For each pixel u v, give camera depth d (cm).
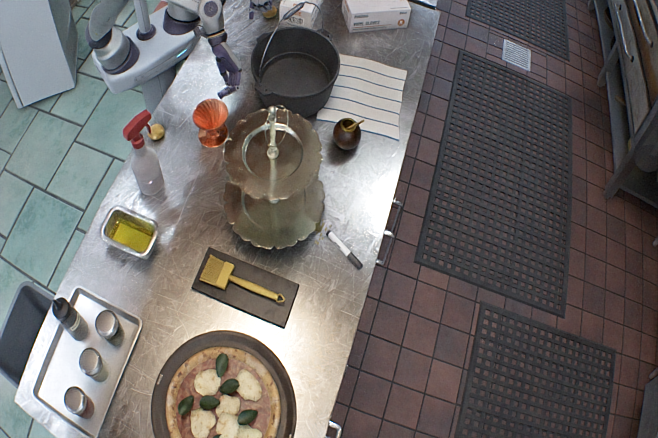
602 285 245.6
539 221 261.1
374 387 213.9
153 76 188.7
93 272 131.2
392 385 214.9
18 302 157.2
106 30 157.8
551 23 349.6
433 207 260.7
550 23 349.4
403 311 231.8
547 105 305.3
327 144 158.0
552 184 274.1
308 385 122.5
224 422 114.6
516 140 287.0
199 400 117.1
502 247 251.5
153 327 125.8
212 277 131.4
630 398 214.3
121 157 259.9
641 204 275.2
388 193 151.2
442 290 238.4
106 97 279.3
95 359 110.2
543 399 214.6
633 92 242.9
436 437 205.1
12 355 156.1
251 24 182.3
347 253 138.9
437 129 285.7
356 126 152.2
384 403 210.8
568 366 222.4
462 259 246.5
